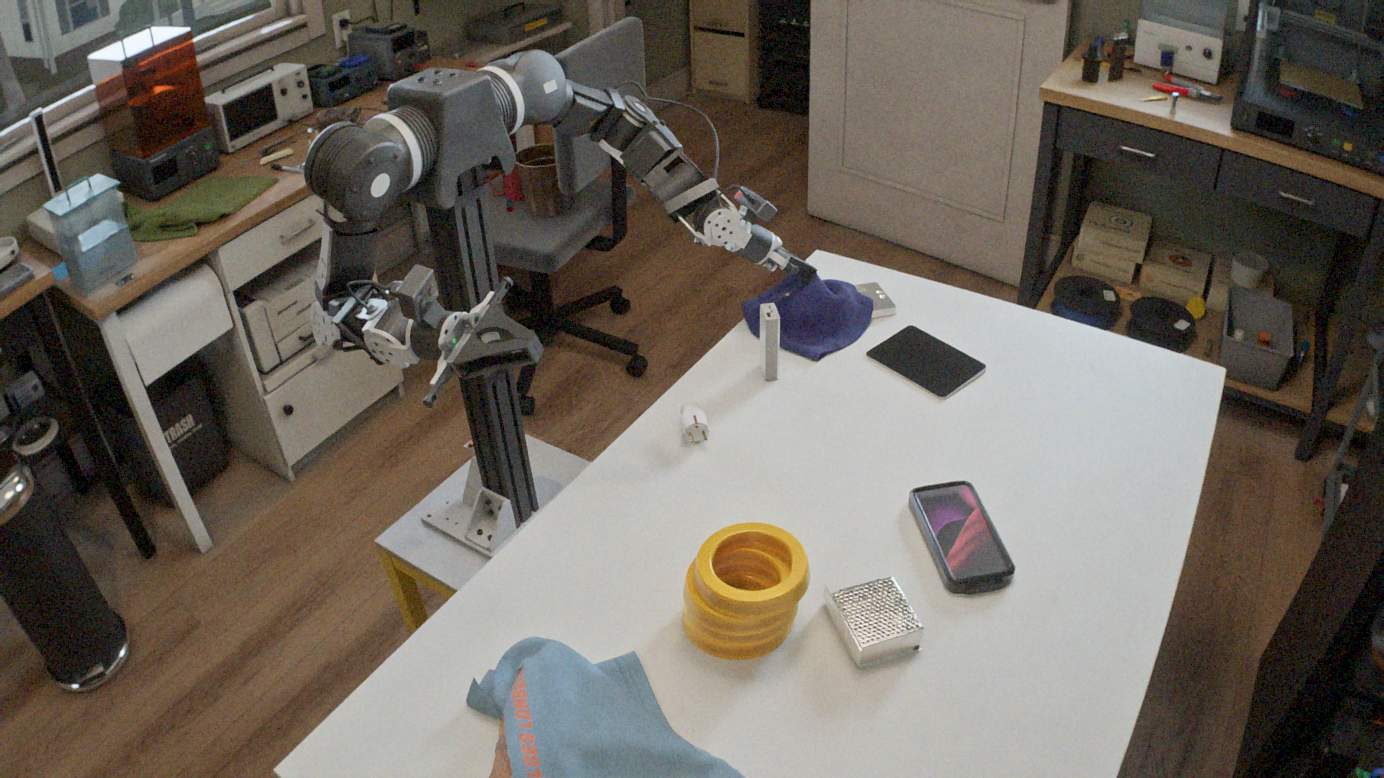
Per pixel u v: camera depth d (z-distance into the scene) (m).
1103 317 2.573
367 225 1.119
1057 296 2.601
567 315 2.831
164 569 2.109
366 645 1.955
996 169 2.941
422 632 1.076
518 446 1.531
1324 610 1.407
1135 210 2.913
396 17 2.967
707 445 1.350
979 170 2.984
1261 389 2.342
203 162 2.207
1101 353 1.513
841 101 3.191
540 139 3.489
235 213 2.020
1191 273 2.700
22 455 1.613
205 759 1.672
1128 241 2.725
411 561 1.529
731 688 1.015
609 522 1.228
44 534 1.613
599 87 2.223
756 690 1.012
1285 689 1.476
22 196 1.980
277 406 2.256
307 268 2.352
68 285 1.792
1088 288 2.635
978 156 2.961
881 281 1.703
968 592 1.108
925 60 2.908
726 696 1.006
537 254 2.363
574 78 2.109
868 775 0.918
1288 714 1.400
